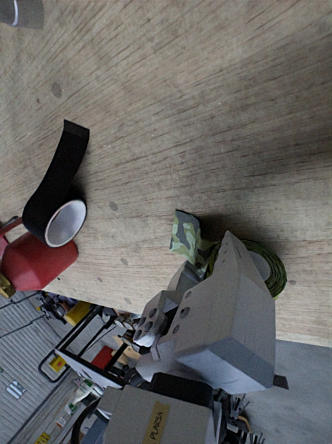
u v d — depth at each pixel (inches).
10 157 12.01
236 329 3.19
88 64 6.64
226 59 4.86
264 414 92.92
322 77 4.20
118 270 12.40
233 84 5.09
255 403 91.17
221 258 5.29
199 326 3.43
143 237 9.84
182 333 3.70
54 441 207.40
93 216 10.87
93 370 57.67
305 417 77.57
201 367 3.37
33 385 196.88
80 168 9.50
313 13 3.82
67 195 9.56
